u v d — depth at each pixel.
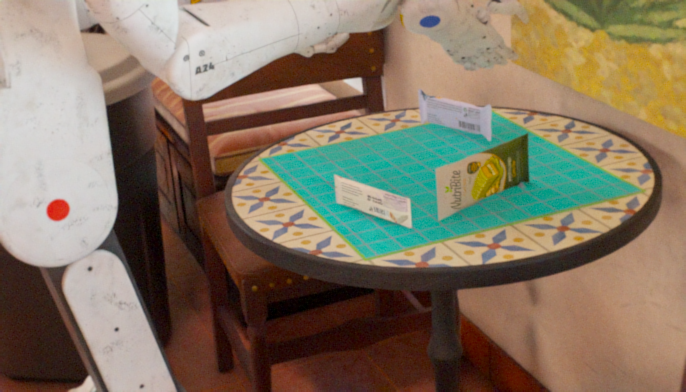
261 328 2.175
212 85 1.343
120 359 1.551
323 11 1.412
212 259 2.517
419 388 2.538
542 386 2.330
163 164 3.247
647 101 1.736
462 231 1.529
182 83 1.313
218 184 2.683
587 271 2.076
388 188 1.687
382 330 2.274
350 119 1.995
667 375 1.911
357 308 2.902
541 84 2.085
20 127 1.349
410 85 2.633
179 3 1.565
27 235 1.396
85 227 1.428
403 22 1.503
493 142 1.834
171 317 2.931
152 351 1.571
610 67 1.807
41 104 1.352
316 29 1.414
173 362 2.721
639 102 1.755
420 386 2.545
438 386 1.860
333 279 1.476
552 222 1.537
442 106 1.882
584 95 1.960
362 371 2.621
